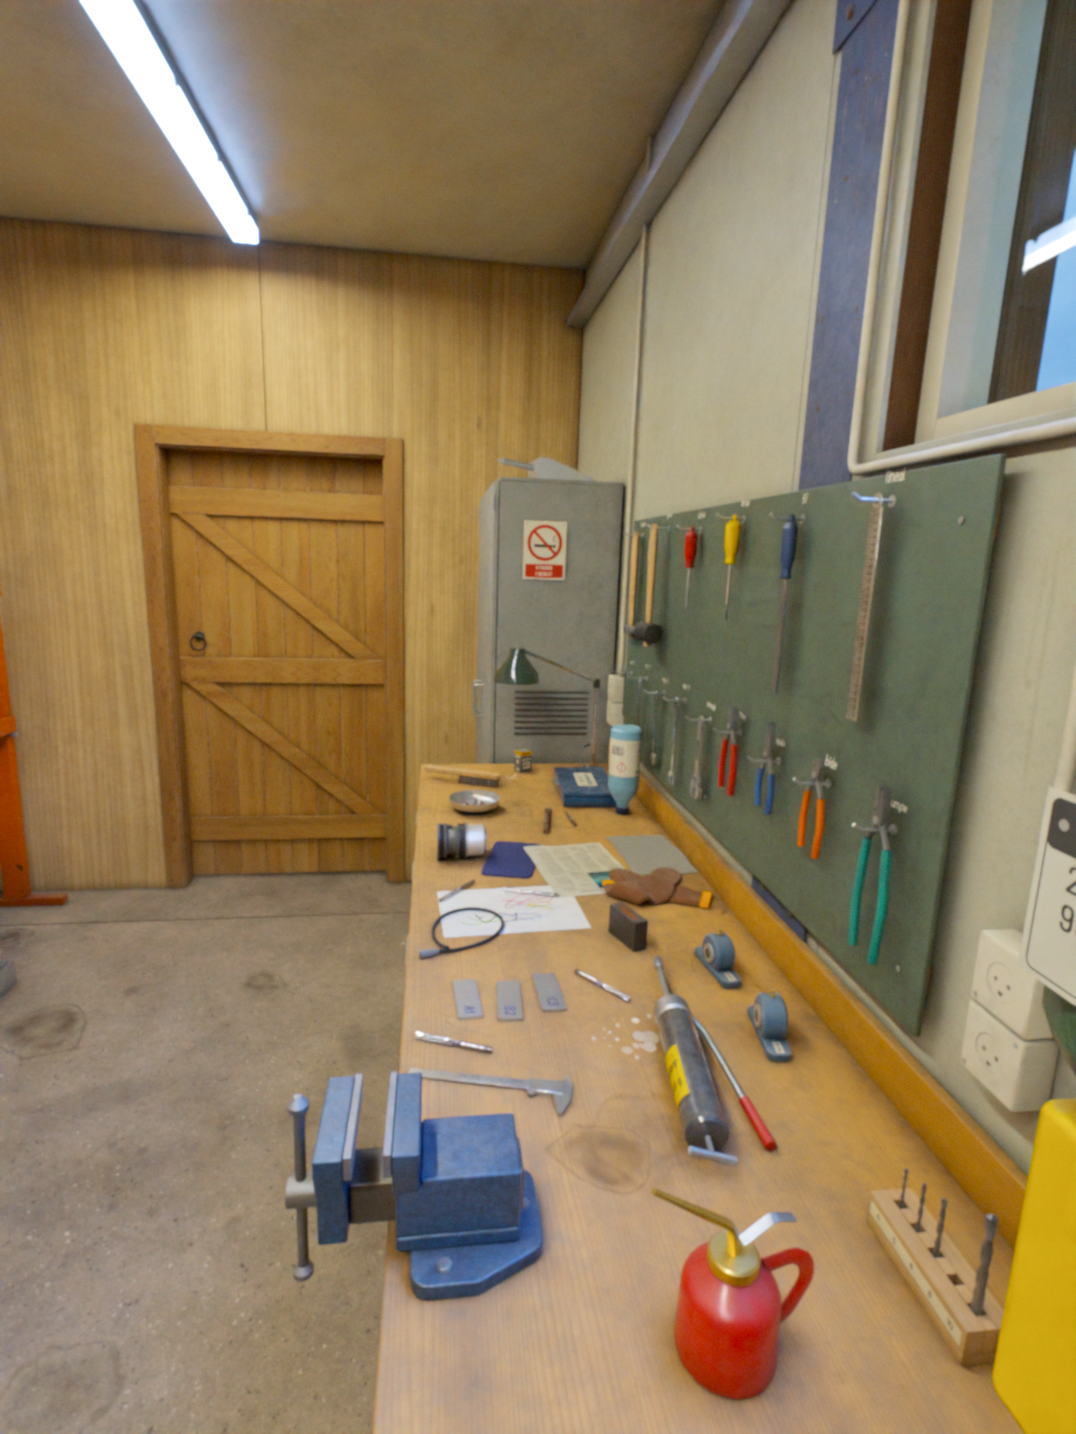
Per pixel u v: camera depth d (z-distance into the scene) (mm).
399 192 2737
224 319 3250
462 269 3332
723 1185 913
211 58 2033
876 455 1145
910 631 1011
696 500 1934
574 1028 1208
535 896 1675
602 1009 1262
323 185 2706
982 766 921
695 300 1951
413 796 3789
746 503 1547
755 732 1498
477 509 3547
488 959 1407
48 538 3333
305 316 3288
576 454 3556
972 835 937
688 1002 1291
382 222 2988
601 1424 658
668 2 1774
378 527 3624
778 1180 924
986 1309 730
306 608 3637
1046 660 825
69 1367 1545
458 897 1657
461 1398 674
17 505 3290
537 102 2174
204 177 2494
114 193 2828
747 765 1535
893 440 1148
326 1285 1730
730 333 1717
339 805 3876
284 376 3324
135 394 3263
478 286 3354
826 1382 698
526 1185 881
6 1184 1976
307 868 3920
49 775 3537
